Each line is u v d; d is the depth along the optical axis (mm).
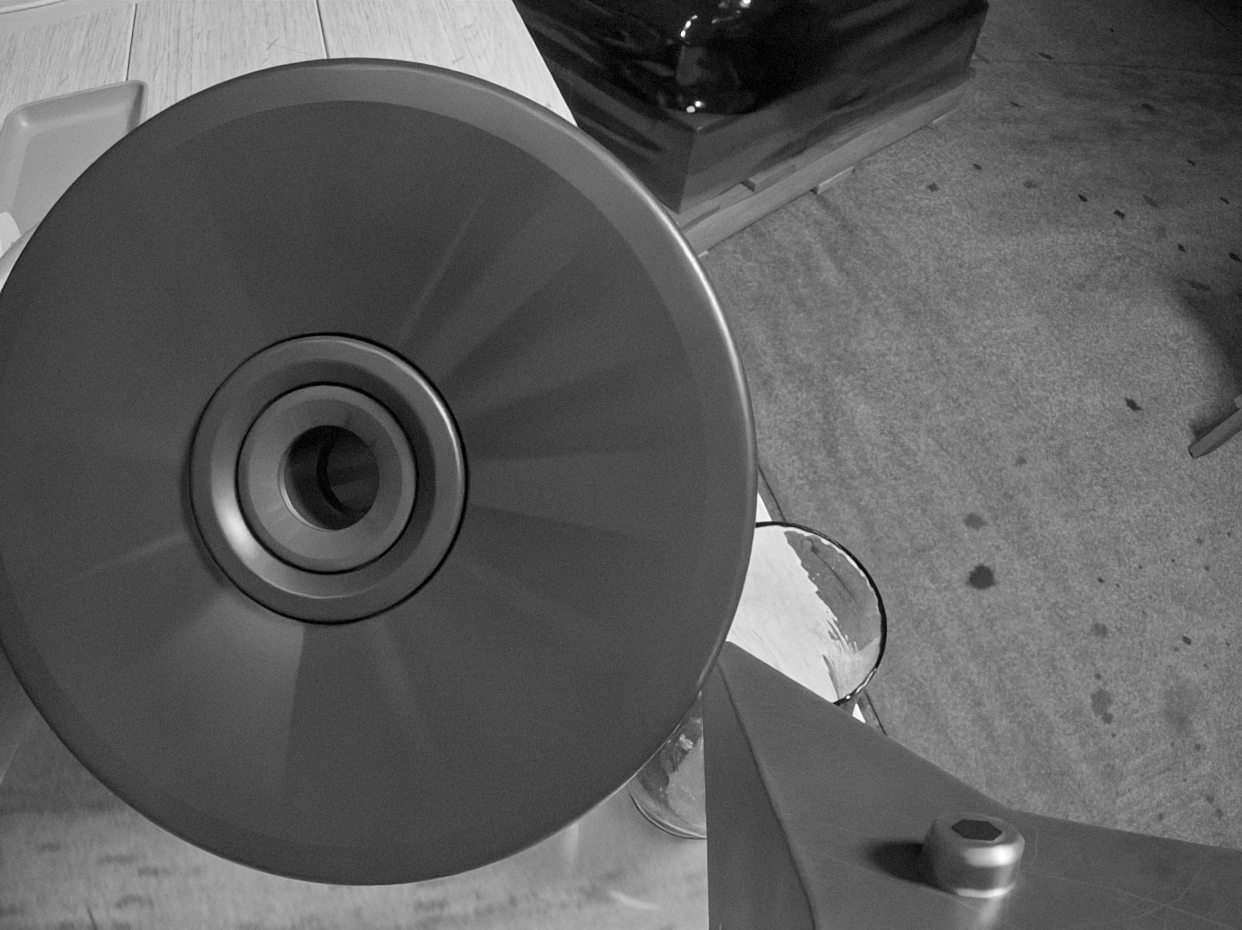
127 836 264
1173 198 1871
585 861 280
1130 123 2034
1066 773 1101
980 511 1318
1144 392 1501
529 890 273
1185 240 1784
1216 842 1056
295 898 263
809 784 65
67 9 588
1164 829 1064
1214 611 1262
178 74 493
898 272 1586
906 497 1317
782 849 57
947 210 1708
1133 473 1394
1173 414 1481
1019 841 50
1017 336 1534
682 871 282
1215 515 1367
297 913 260
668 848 285
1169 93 2178
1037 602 1241
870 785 65
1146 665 1200
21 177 428
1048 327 1558
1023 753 1113
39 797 266
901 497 1316
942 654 1182
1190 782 1103
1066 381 1489
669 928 271
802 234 1611
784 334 1468
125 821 267
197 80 490
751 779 70
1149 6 2529
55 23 524
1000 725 1132
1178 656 1213
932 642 1191
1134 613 1246
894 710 1132
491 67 516
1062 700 1159
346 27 531
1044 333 1548
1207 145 2051
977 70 2050
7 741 85
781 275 1544
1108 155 1925
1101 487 1370
